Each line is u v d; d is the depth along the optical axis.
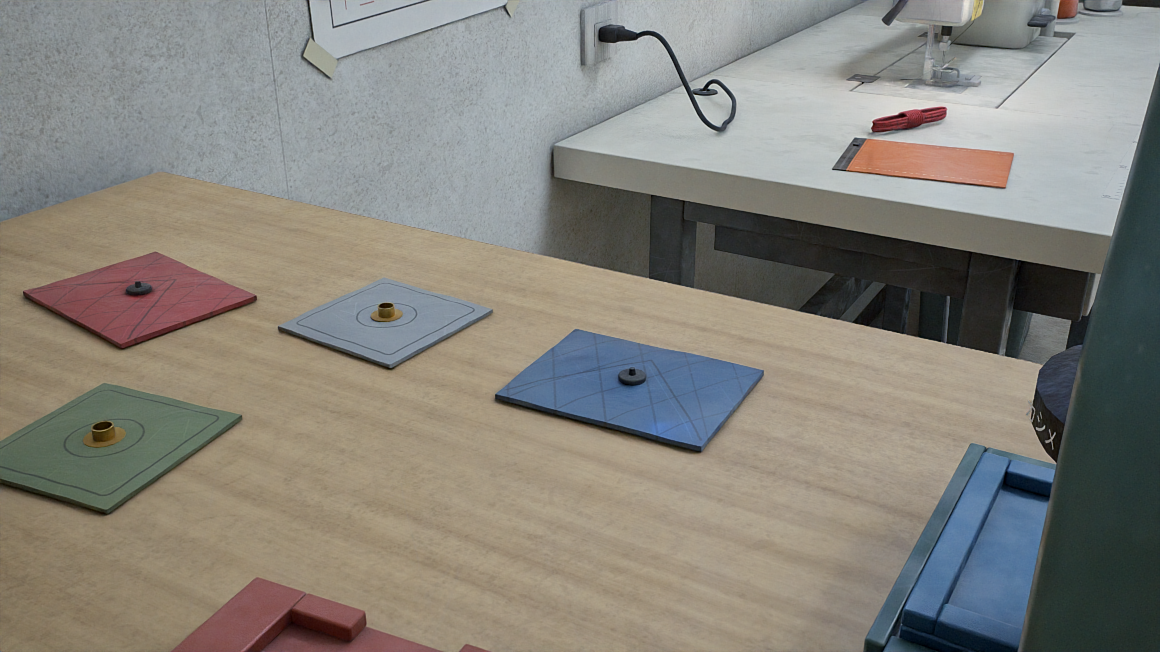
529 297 0.557
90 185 0.727
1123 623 0.173
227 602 0.326
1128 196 0.170
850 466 0.416
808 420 0.447
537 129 1.172
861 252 1.173
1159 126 0.170
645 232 1.449
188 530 0.381
